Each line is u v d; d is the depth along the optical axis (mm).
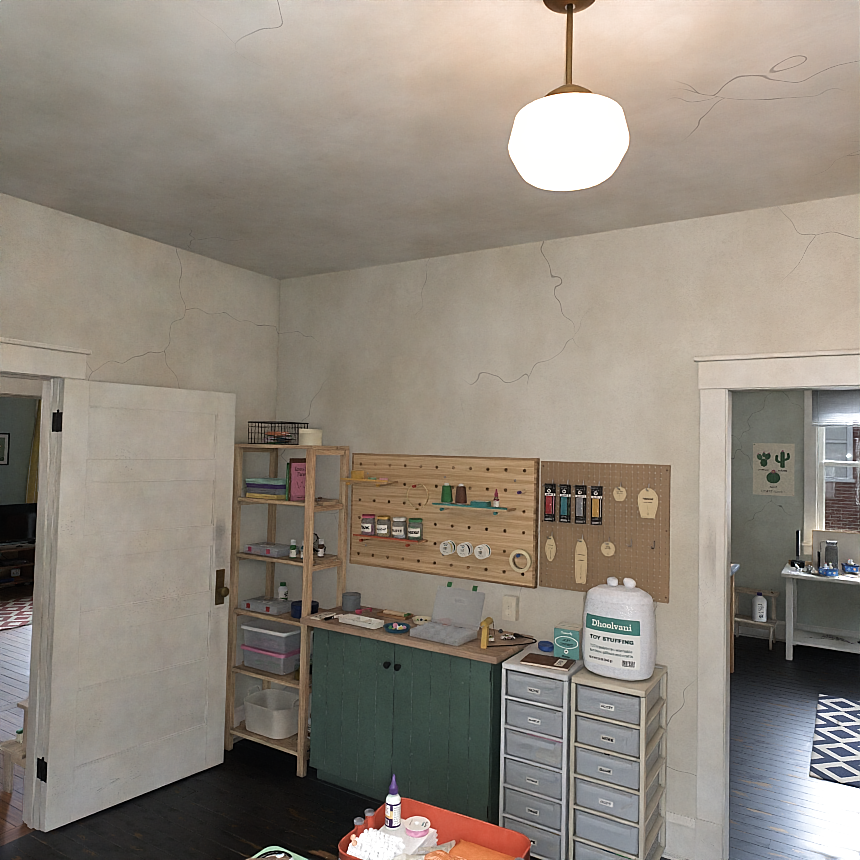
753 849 3013
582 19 1647
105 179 2726
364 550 3839
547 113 1422
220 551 3685
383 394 3865
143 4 1628
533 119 1440
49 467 3112
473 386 3563
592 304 3246
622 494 3091
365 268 3972
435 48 1780
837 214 2731
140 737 3344
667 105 2045
